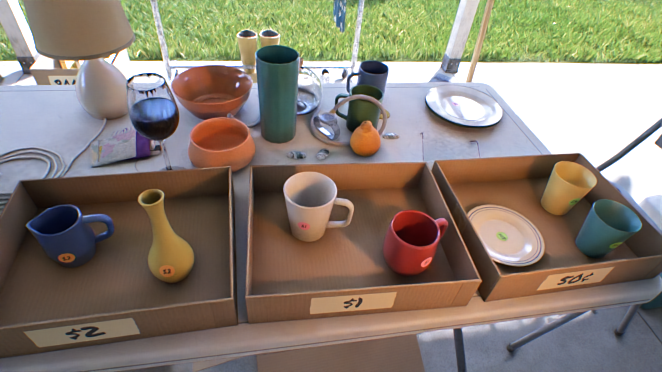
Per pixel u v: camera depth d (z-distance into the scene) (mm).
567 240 759
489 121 1022
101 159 810
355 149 877
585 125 2531
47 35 740
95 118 922
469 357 1337
